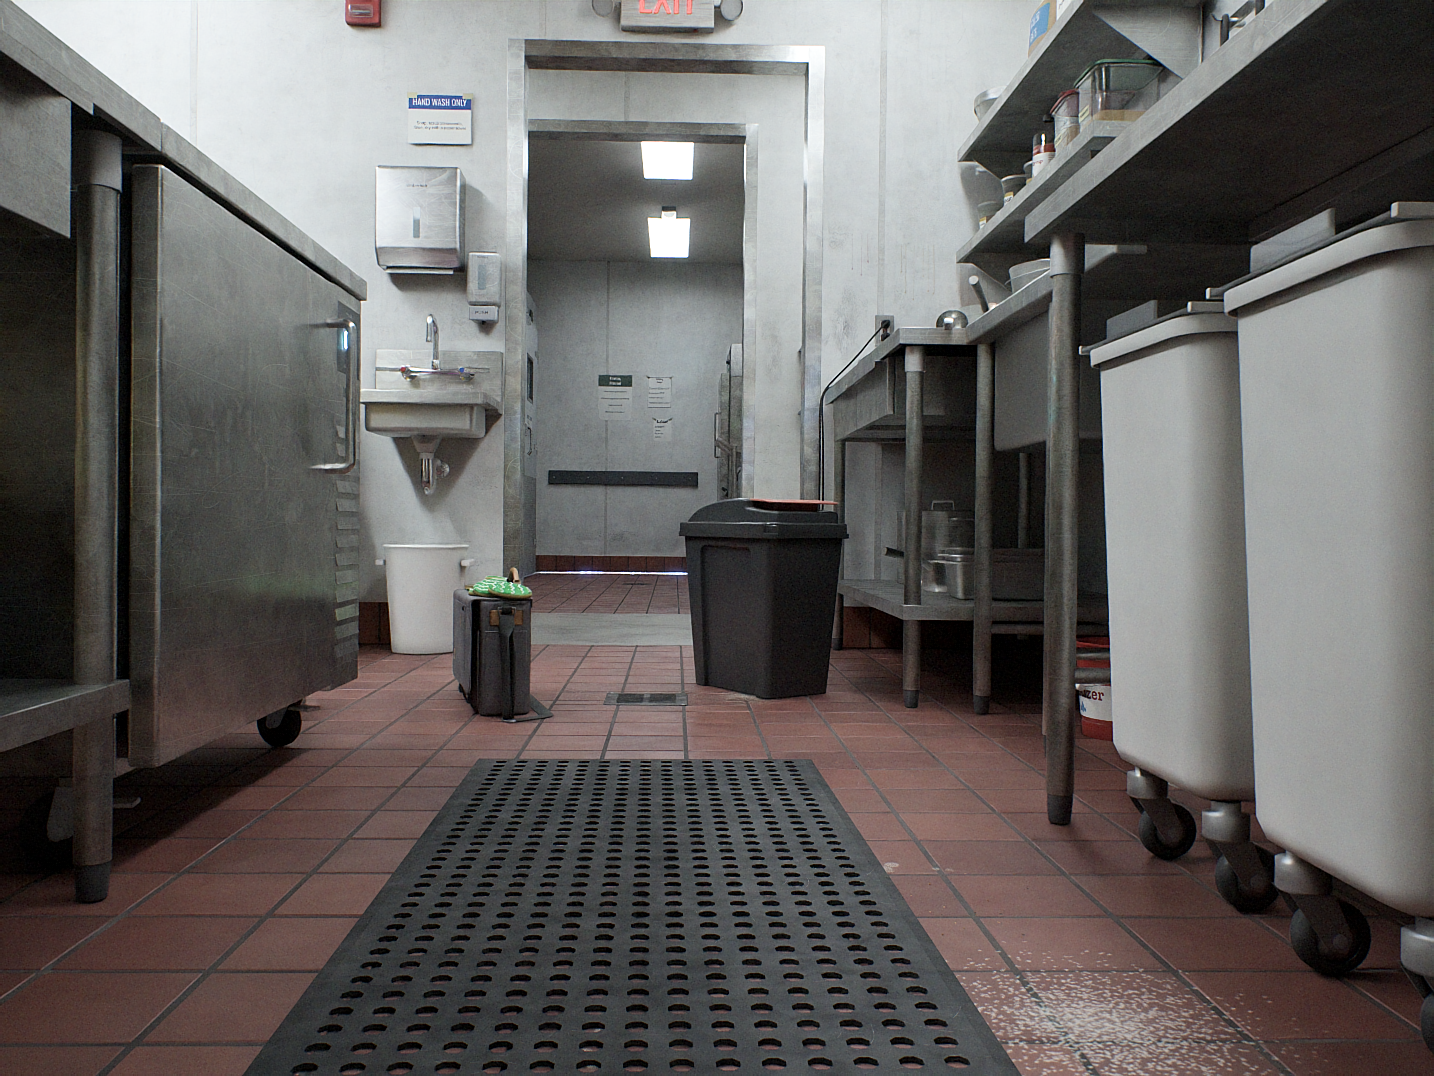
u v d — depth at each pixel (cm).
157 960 115.6
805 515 295.4
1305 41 111.9
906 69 417.2
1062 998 108.9
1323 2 95.9
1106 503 155.5
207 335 153.8
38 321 139.3
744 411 556.5
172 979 111.0
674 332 1029.2
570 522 1027.9
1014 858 154.8
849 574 418.3
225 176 158.0
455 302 412.9
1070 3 296.1
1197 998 109.3
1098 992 110.4
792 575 293.4
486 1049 95.8
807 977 111.9
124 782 193.1
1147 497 142.7
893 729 252.0
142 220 139.8
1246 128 136.3
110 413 132.9
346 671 222.8
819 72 416.1
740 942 121.0
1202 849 160.2
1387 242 90.8
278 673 182.9
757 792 188.9
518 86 412.7
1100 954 120.3
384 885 139.6
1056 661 172.0
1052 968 116.4
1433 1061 96.8
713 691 306.1
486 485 413.9
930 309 418.3
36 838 144.0
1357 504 96.5
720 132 554.8
